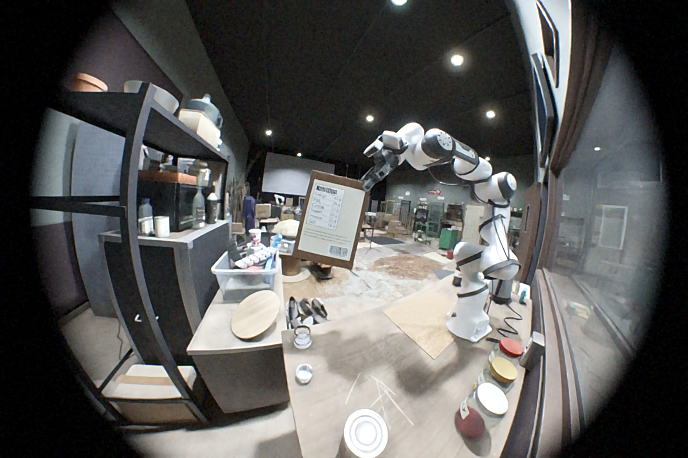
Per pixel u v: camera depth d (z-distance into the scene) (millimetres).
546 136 524
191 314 476
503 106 2329
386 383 268
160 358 238
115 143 467
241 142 5599
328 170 9626
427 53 1788
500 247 381
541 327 280
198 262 559
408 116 3955
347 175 10370
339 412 191
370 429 122
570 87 177
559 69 206
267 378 464
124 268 307
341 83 2945
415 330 469
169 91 1179
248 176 7351
